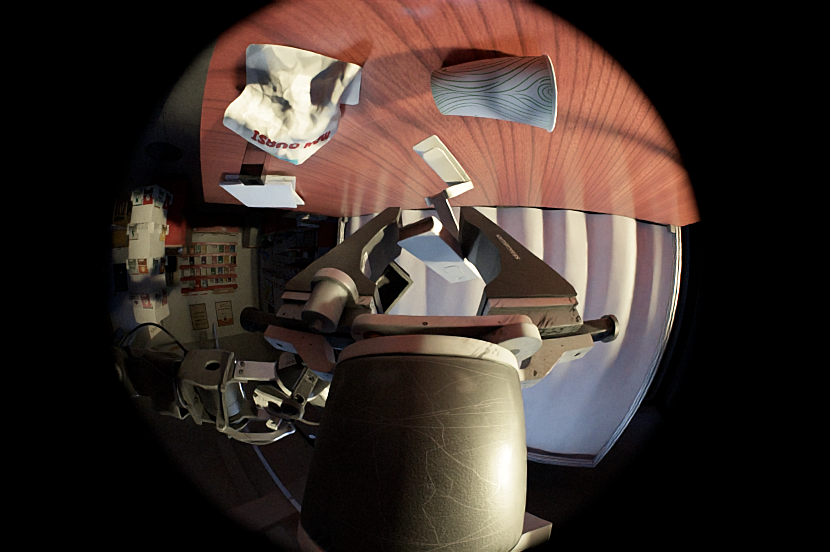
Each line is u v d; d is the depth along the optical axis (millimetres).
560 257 517
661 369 563
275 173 393
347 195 645
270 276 4188
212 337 3636
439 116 212
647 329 289
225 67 59
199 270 3288
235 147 227
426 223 103
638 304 326
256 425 1750
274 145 165
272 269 4199
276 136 153
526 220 578
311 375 106
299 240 3231
